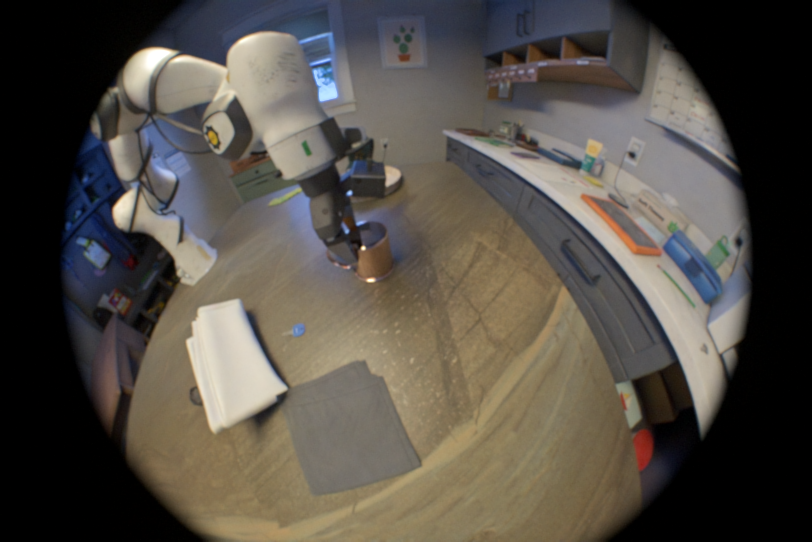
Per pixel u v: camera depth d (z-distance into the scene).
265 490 0.084
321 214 0.204
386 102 1.296
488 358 0.231
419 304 0.307
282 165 0.158
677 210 0.192
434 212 0.501
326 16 0.567
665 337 0.112
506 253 0.375
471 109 1.385
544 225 0.490
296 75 0.098
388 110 1.359
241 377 0.169
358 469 0.132
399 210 0.520
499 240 0.405
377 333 0.275
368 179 0.204
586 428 0.119
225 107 0.087
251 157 1.240
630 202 0.378
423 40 0.841
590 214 0.299
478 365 0.227
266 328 0.280
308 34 0.664
